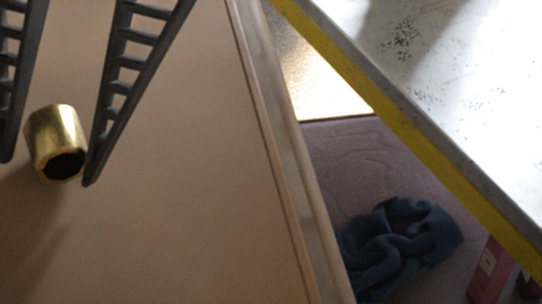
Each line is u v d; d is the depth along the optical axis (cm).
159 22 58.2
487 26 79.7
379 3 80.3
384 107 75.8
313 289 46.2
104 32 57.1
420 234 84.6
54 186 48.8
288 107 54.9
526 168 69.1
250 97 54.6
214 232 47.9
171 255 46.7
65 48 55.8
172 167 50.5
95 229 47.3
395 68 75.0
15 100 47.9
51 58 55.2
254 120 53.4
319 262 47.6
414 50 76.7
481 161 69.1
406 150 93.5
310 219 49.4
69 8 58.3
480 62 76.5
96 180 48.2
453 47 77.4
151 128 52.2
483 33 79.0
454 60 76.3
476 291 82.2
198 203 49.0
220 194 49.6
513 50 77.9
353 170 90.7
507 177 68.3
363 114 98.2
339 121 97.0
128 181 49.5
